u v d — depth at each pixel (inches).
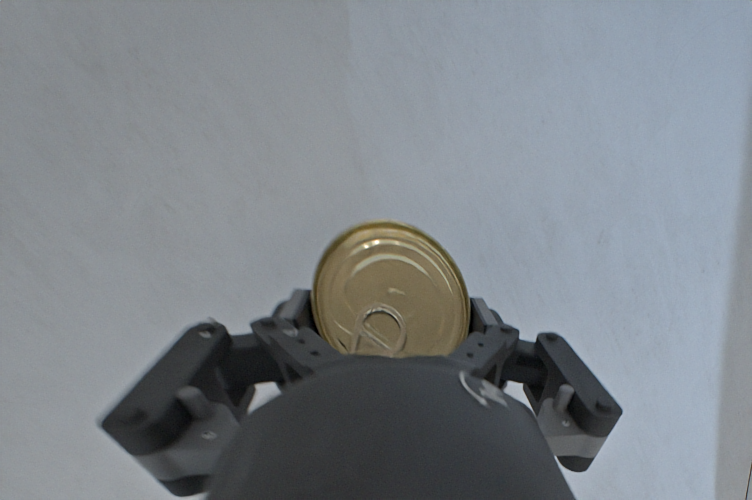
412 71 12.13
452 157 13.24
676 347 18.14
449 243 14.22
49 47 10.22
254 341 4.17
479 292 15.12
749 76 14.46
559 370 4.07
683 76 13.95
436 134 12.89
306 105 11.85
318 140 12.23
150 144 11.37
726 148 15.25
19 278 11.81
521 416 2.02
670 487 21.42
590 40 12.90
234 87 11.33
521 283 15.37
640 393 18.63
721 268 17.15
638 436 19.58
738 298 17.92
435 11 11.73
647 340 17.64
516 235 14.65
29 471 13.83
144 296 12.70
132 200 11.74
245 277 13.15
